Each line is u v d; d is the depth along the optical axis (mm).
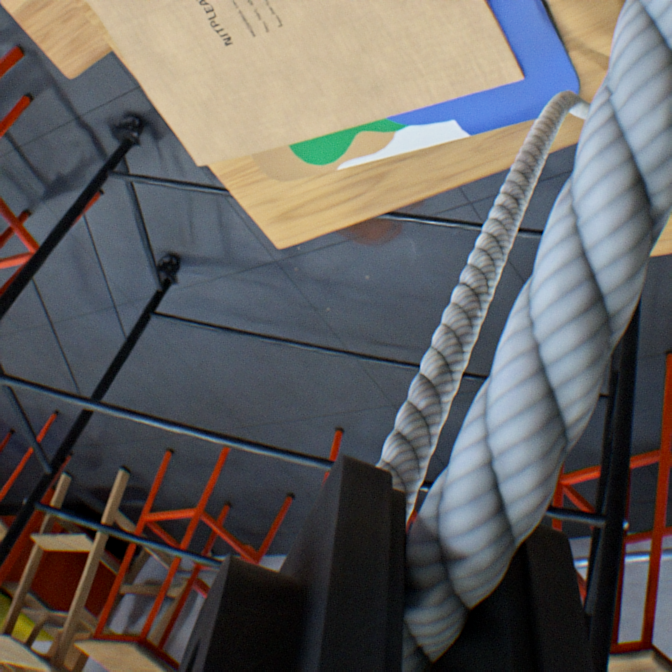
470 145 612
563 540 79
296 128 646
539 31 544
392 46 581
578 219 71
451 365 186
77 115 2317
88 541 3044
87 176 2431
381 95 605
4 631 2989
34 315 2914
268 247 2324
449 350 189
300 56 609
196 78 653
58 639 3011
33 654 2662
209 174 2258
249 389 2701
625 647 1543
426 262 2158
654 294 1968
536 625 68
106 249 2575
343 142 644
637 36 73
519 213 254
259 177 698
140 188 2379
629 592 2301
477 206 2012
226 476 3046
